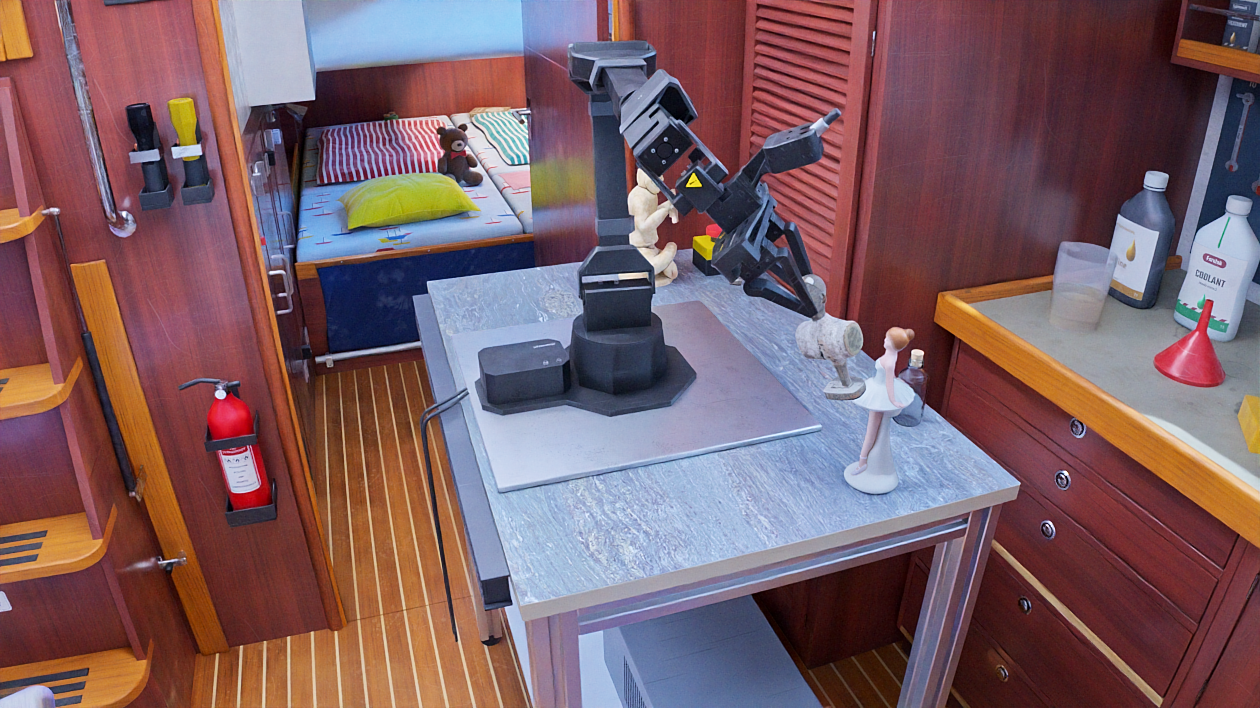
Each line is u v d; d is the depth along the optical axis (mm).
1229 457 1039
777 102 1552
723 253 746
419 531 2255
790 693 1261
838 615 1773
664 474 1005
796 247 821
